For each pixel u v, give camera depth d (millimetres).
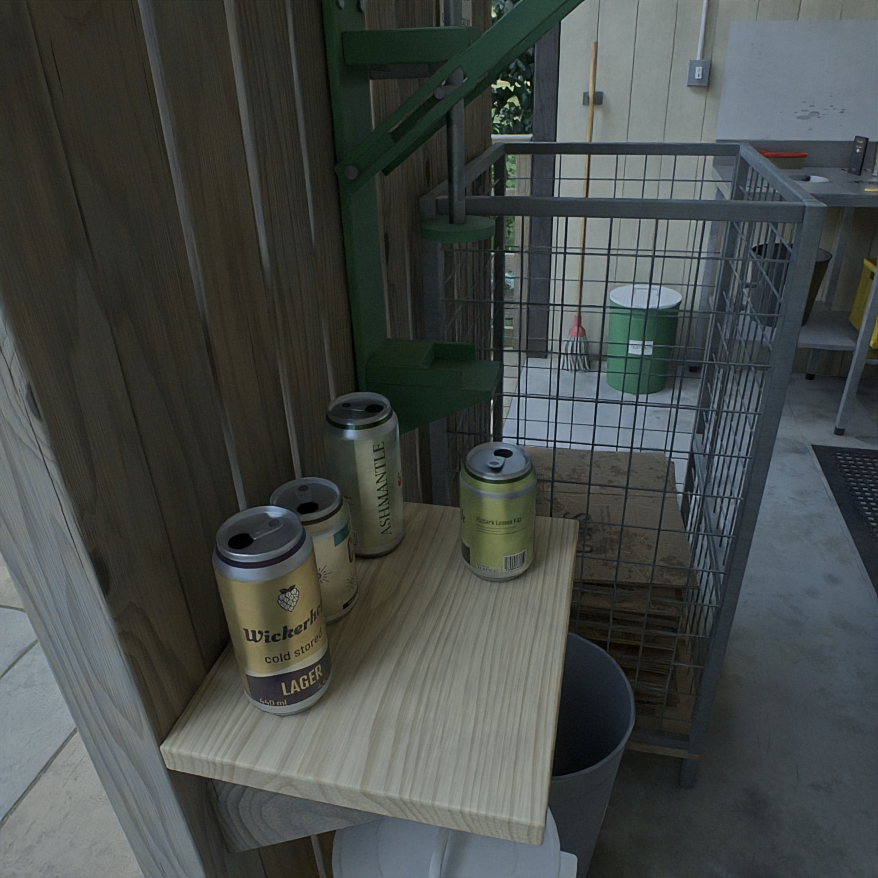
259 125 556
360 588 626
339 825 536
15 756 1540
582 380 3192
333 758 475
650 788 1433
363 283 782
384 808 458
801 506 2285
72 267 370
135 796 528
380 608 603
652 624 1367
